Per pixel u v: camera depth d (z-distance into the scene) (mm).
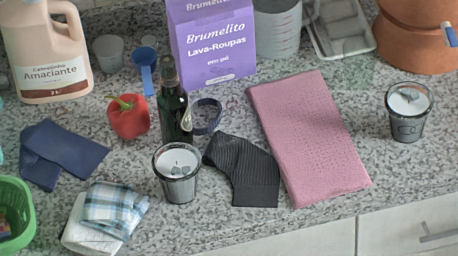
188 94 2619
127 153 2534
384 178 2464
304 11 2739
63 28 2558
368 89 2602
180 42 2512
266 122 2549
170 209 2446
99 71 2671
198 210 2441
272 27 2721
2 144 2565
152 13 2703
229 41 2550
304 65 2651
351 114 2565
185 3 2509
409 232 2607
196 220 2427
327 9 2740
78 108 2612
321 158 2489
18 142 2566
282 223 2434
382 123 2547
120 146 2546
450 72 2619
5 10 2467
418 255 2678
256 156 2504
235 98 2606
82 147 2545
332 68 2642
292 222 2439
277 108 2570
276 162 2489
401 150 2503
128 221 2406
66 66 2552
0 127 2592
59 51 2521
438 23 2498
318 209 2430
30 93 2596
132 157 2528
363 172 2466
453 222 2619
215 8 2496
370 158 2495
